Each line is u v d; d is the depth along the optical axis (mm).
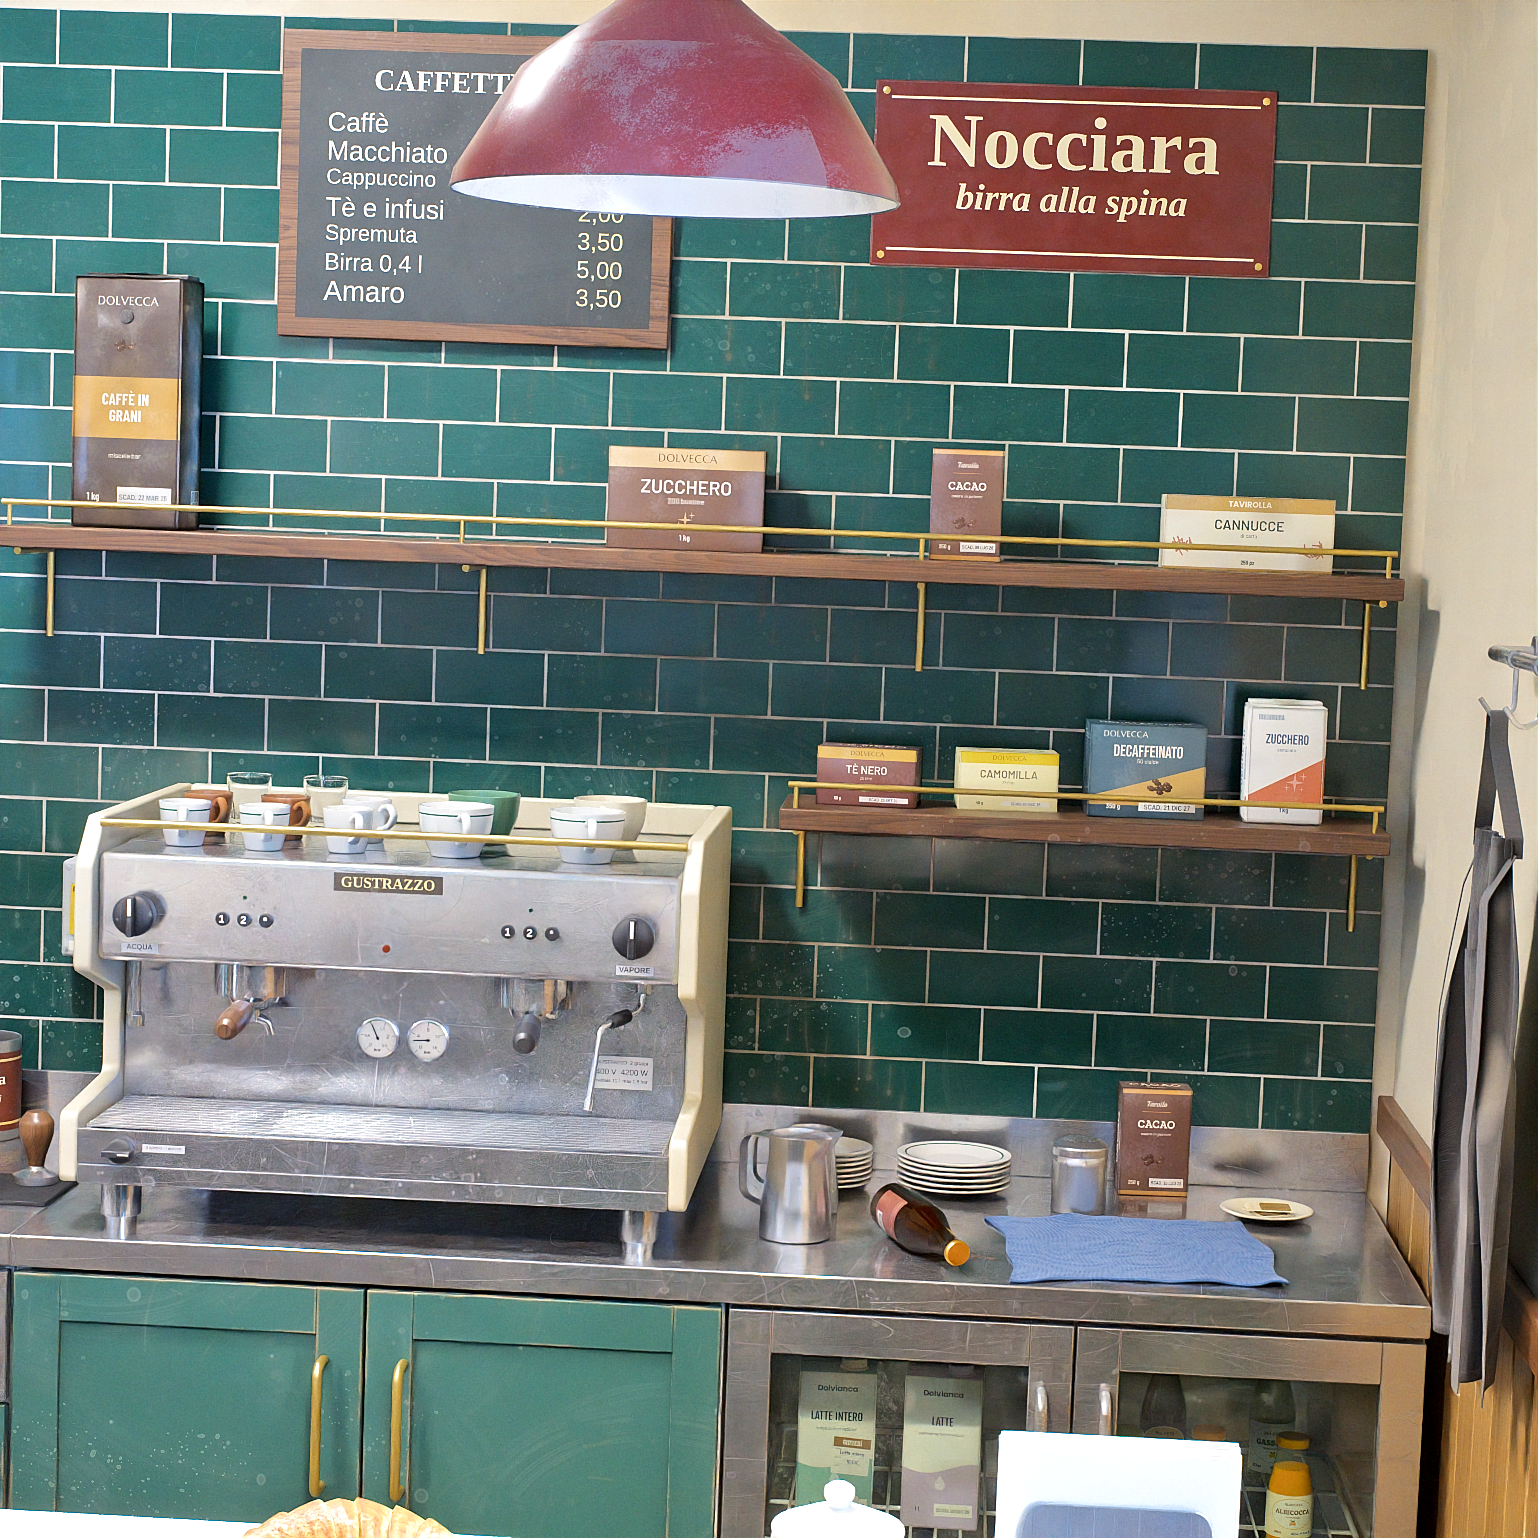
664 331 4193
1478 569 3728
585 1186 3714
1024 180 4165
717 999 4077
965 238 4175
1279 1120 4253
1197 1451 1945
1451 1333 3246
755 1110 4285
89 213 4243
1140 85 4149
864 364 4201
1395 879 4227
